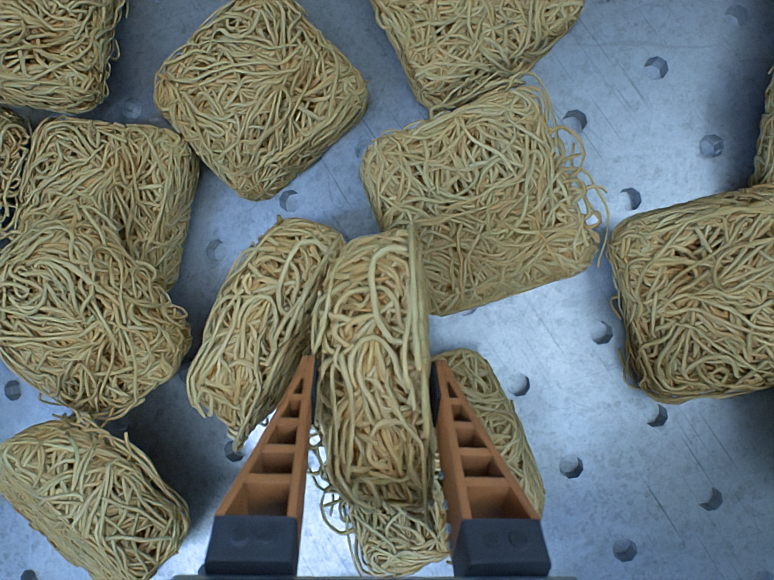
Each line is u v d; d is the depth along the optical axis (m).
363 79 0.330
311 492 0.325
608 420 0.307
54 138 0.316
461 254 0.280
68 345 0.280
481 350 0.317
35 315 0.270
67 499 0.257
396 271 0.191
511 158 0.277
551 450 0.310
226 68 0.296
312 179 0.332
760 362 0.256
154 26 0.348
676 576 0.300
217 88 0.300
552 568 0.308
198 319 0.337
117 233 0.308
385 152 0.280
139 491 0.270
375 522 0.279
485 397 0.275
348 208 0.329
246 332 0.241
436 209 0.280
